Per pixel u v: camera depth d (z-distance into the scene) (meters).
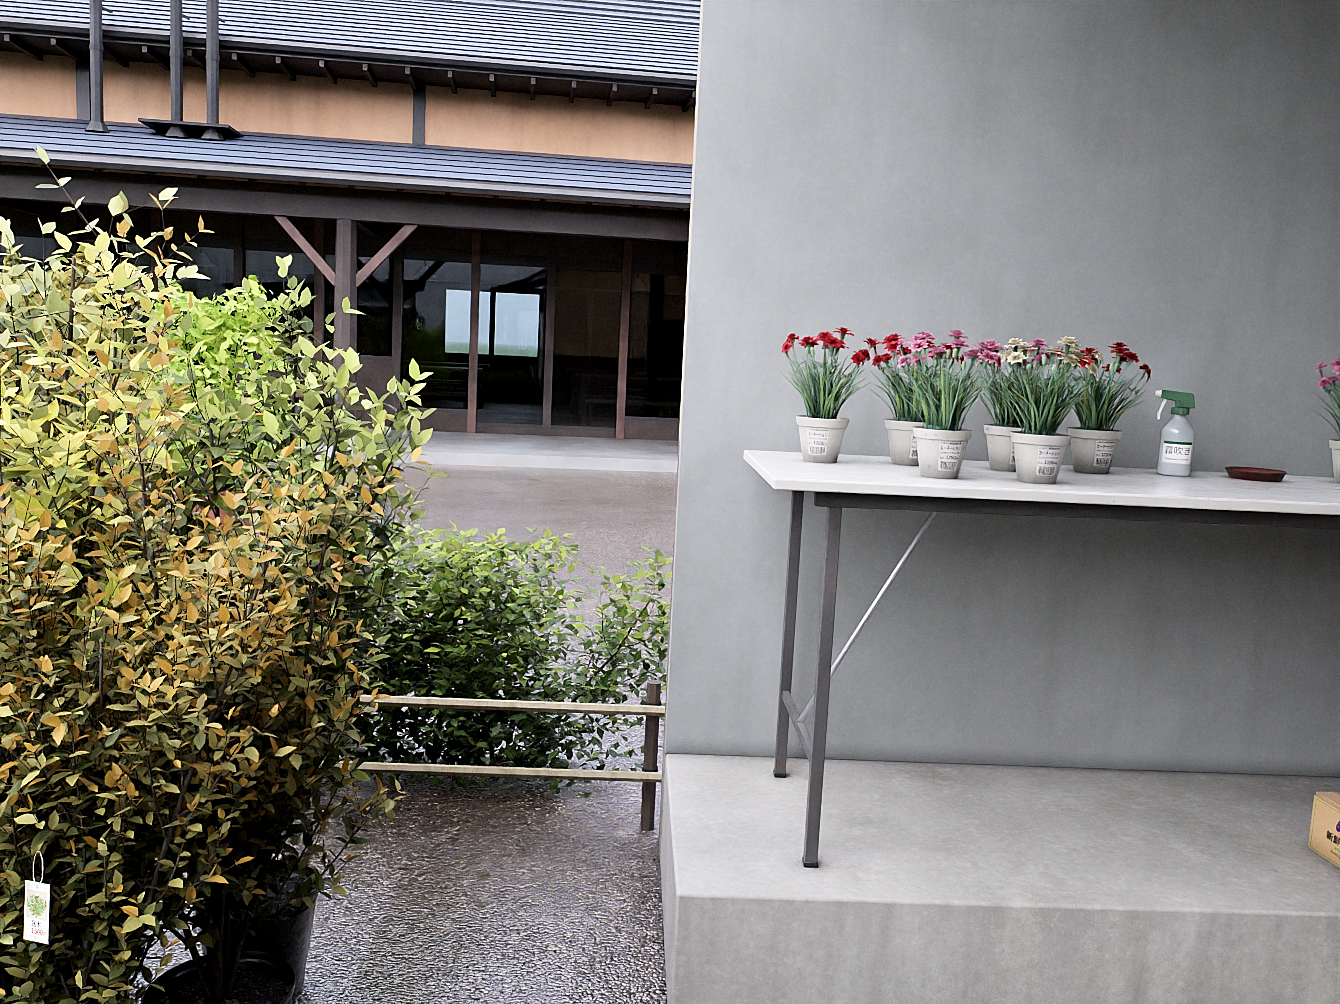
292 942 2.198
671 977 2.161
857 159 2.698
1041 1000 2.184
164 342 2.066
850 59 2.668
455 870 2.812
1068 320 2.766
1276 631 2.887
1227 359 2.792
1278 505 2.155
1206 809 2.675
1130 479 2.442
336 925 2.522
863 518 2.812
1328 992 2.202
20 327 2.062
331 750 1.794
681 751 2.874
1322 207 2.751
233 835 1.746
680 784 2.667
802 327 2.746
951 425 2.252
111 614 1.450
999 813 2.589
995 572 2.842
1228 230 2.751
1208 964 2.186
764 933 2.146
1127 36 2.683
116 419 1.892
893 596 2.841
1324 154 2.735
